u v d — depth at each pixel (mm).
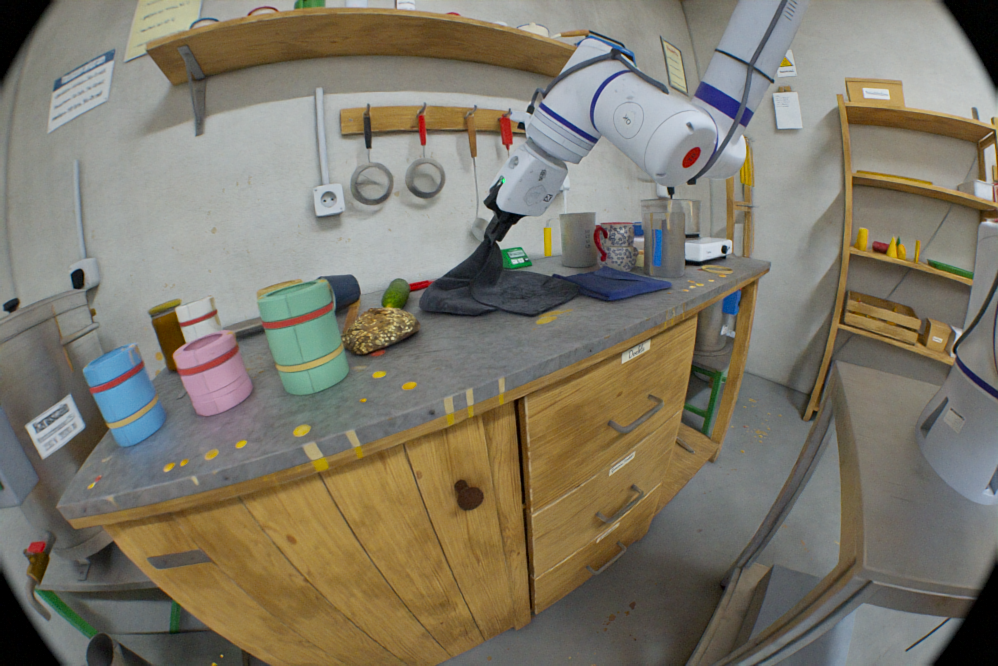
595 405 443
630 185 1211
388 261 804
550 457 421
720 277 629
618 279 610
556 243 1077
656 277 664
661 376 535
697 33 1207
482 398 310
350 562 296
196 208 509
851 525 148
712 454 1031
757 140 1239
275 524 240
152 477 160
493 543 416
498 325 459
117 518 125
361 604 319
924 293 617
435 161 751
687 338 561
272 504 236
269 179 591
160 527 166
